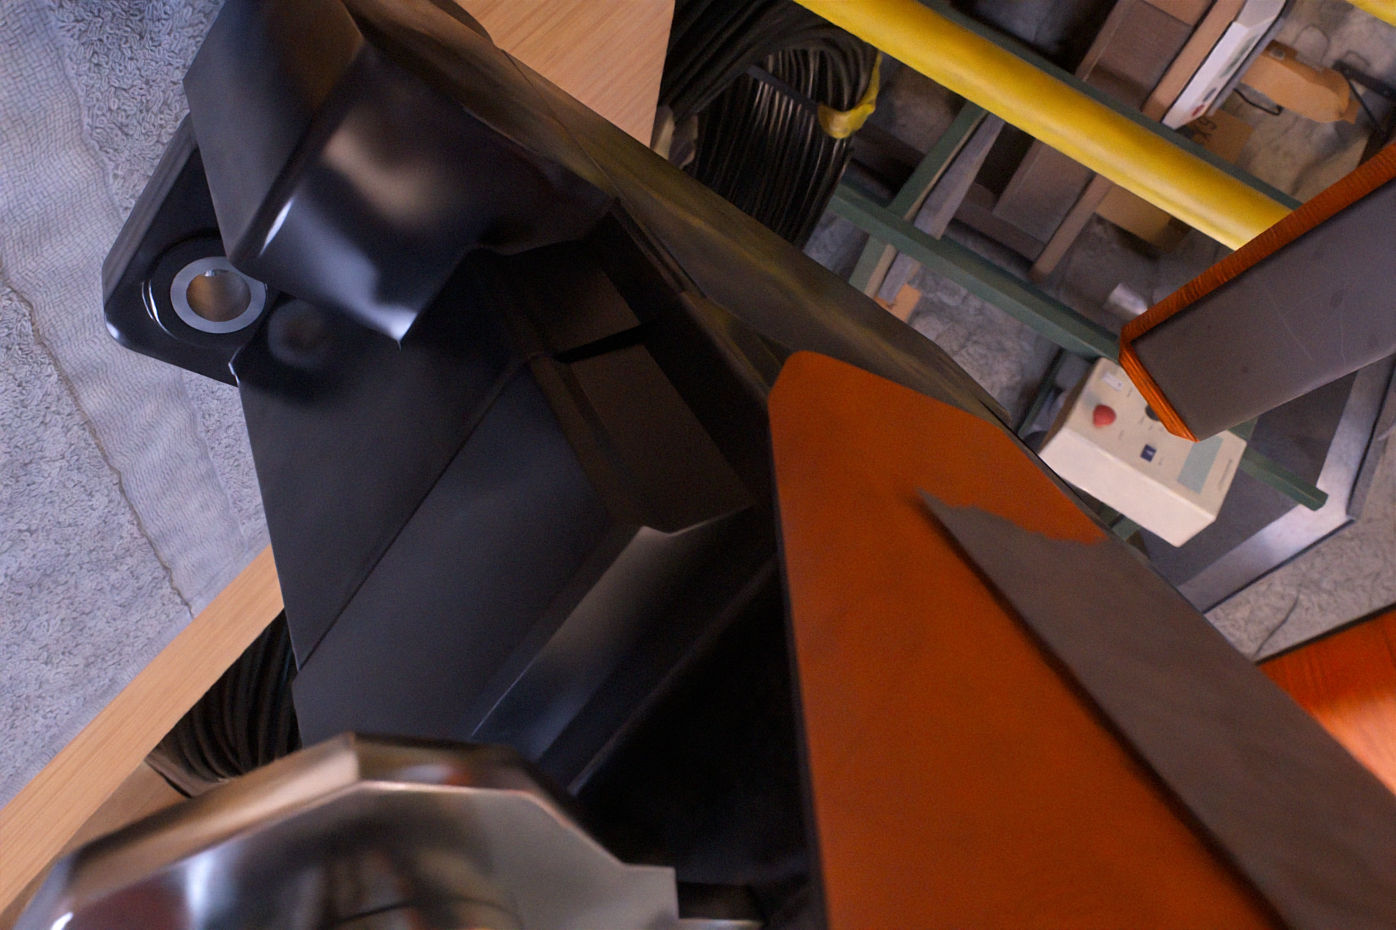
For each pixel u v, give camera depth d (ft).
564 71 1.046
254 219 0.238
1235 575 7.615
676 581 0.200
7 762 0.850
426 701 0.212
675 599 0.203
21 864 0.997
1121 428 6.307
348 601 0.250
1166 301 0.326
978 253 9.750
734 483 0.199
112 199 0.609
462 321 0.250
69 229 0.594
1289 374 0.313
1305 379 0.313
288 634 3.211
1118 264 9.966
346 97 0.227
